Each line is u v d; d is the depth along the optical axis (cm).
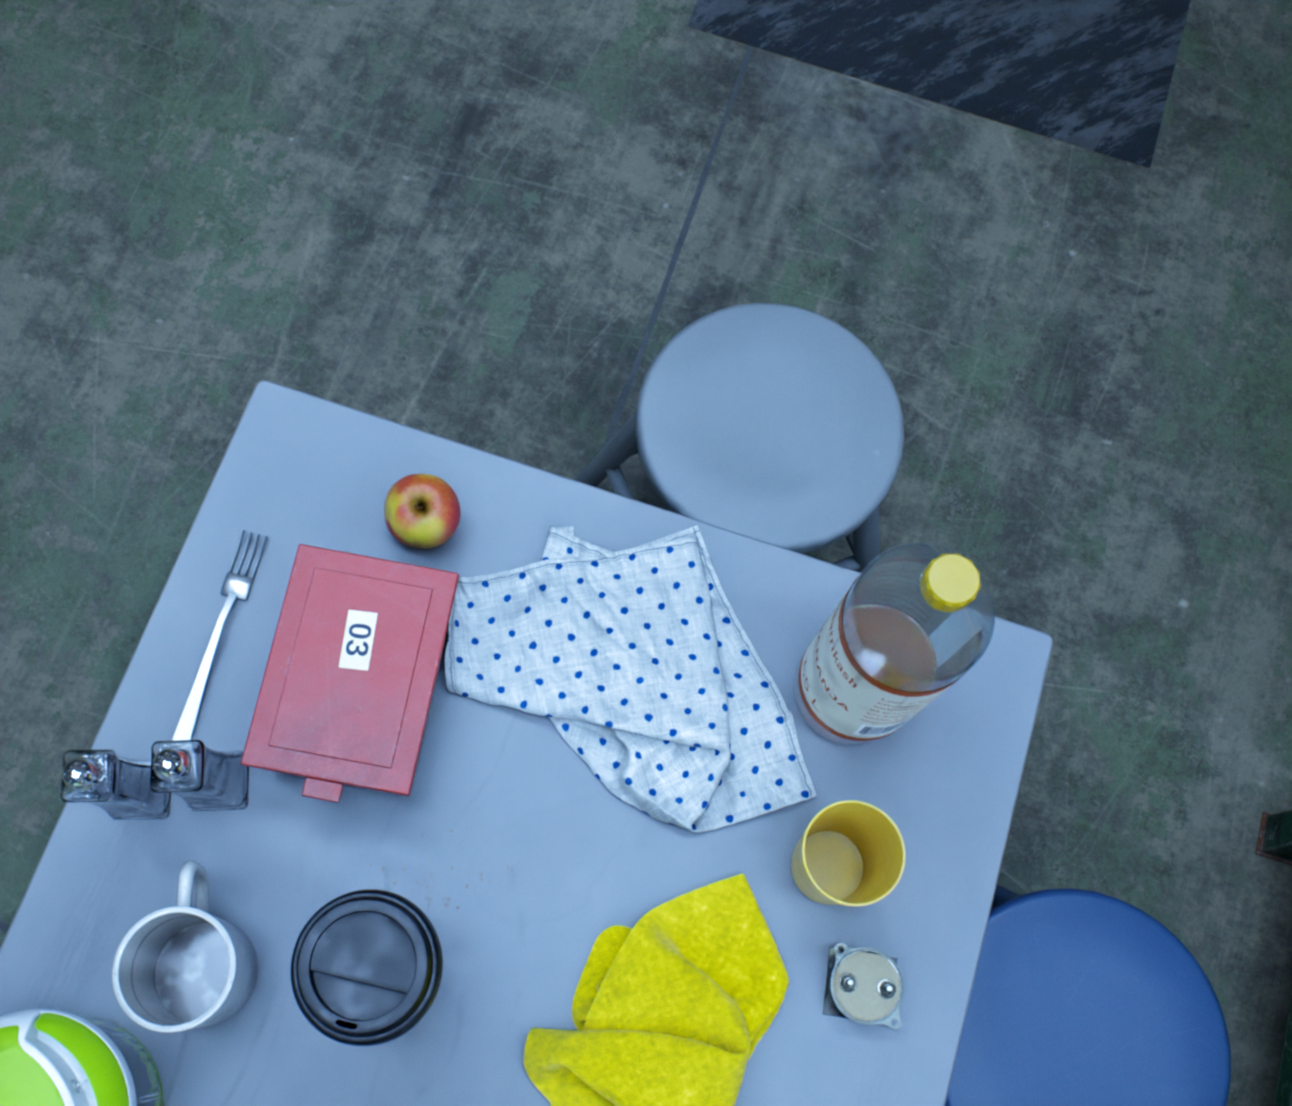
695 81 219.5
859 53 222.2
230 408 198.0
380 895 93.2
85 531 191.2
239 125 212.3
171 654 112.0
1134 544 199.6
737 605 116.0
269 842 107.9
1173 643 195.3
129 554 190.5
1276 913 184.5
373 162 211.6
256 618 113.3
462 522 116.8
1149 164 219.4
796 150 216.6
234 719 110.7
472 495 117.6
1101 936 138.1
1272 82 225.8
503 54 218.9
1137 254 214.4
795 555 117.7
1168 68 225.1
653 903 108.2
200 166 209.7
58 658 185.6
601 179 213.0
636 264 208.9
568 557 115.6
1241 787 189.5
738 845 109.9
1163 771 189.6
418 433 119.1
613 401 201.7
